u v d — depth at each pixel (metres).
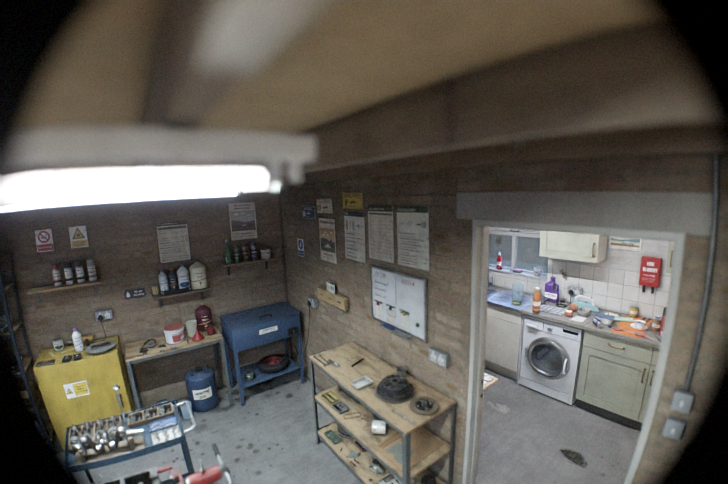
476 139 0.728
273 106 0.956
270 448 2.762
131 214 3.030
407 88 0.834
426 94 0.826
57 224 2.647
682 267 1.080
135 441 1.741
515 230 4.165
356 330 2.923
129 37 0.459
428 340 2.210
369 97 0.906
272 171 0.536
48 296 2.637
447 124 0.786
